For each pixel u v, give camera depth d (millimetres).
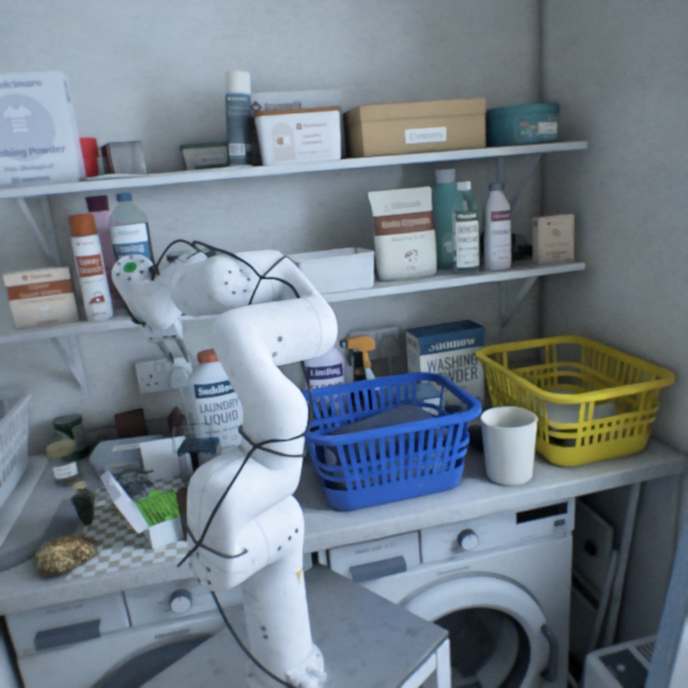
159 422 1674
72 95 1438
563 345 1771
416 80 1613
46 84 1209
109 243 1406
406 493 1241
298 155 1322
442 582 1345
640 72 1308
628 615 1598
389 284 1458
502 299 1829
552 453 1327
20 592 1056
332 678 932
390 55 1581
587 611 1629
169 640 1225
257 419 750
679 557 711
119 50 1437
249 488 752
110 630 1174
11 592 1057
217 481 739
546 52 1643
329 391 1409
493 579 1346
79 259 1283
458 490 1271
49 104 1219
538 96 1700
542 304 1855
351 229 1674
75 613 1149
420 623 1030
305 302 803
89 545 1136
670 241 1295
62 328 1284
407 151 1379
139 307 1029
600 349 1549
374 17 1549
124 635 1193
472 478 1315
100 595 1152
